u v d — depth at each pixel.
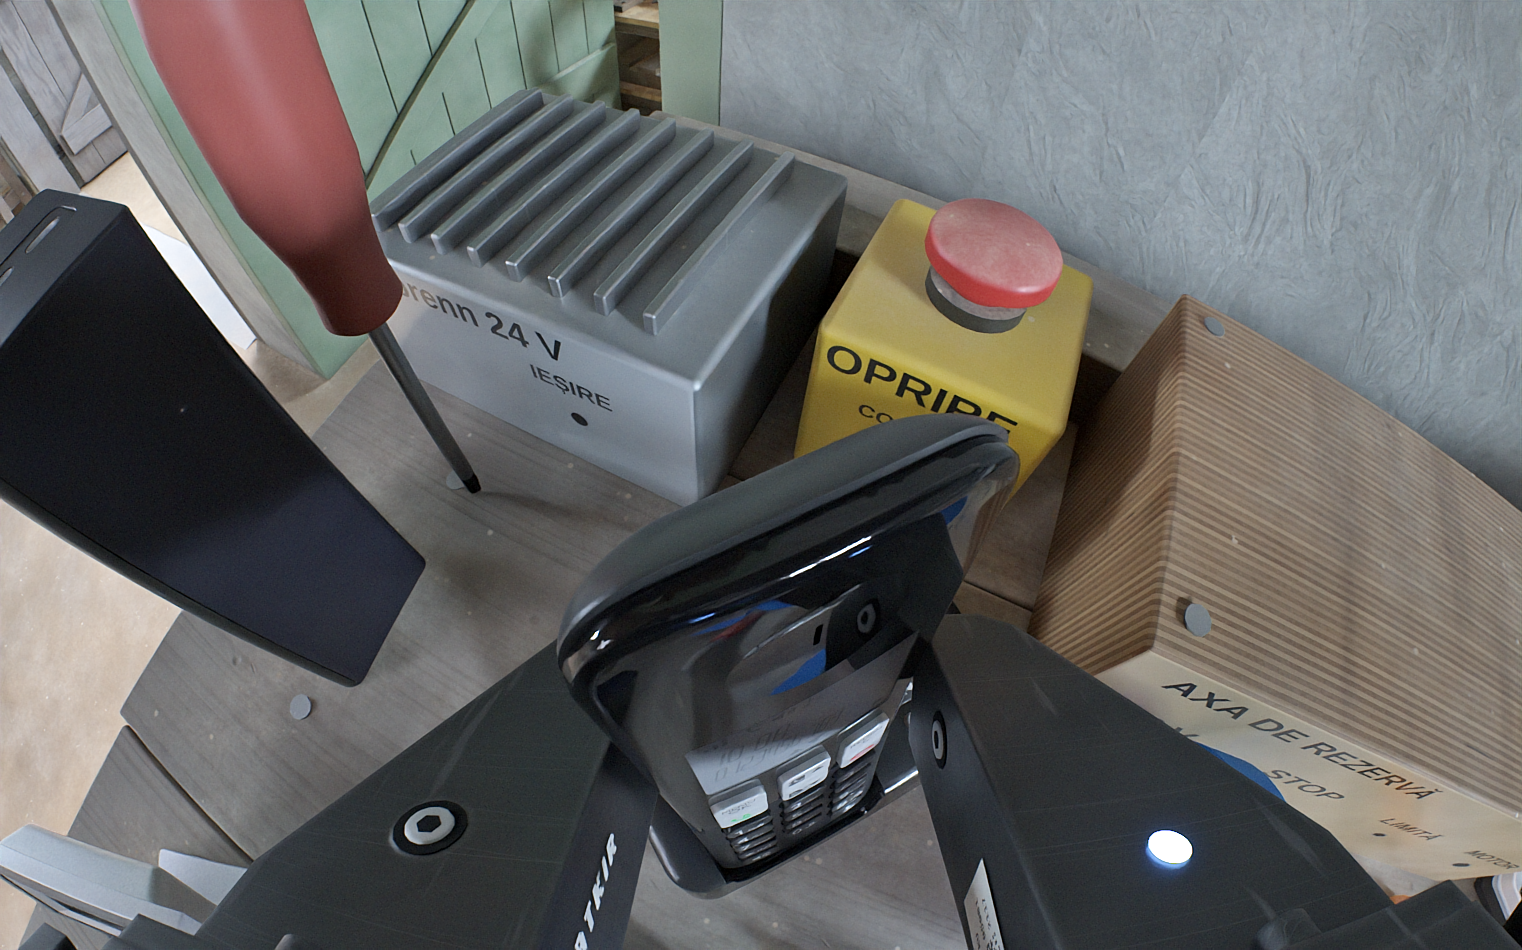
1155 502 0.151
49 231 0.069
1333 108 0.203
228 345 0.105
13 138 1.252
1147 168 0.279
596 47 1.520
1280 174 0.242
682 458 0.194
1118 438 0.200
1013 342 0.177
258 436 0.119
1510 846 0.114
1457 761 0.111
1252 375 0.169
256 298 1.066
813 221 0.196
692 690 0.056
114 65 0.572
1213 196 0.271
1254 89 0.219
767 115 0.357
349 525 0.160
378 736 0.178
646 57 1.846
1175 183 0.277
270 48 0.074
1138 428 0.184
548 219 0.188
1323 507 0.147
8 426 0.061
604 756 0.069
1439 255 0.217
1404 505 0.151
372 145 1.079
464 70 1.184
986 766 0.065
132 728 0.164
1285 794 0.155
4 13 0.961
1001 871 0.057
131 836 0.145
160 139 0.700
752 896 0.168
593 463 0.229
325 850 0.051
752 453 0.240
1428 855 0.146
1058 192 0.316
